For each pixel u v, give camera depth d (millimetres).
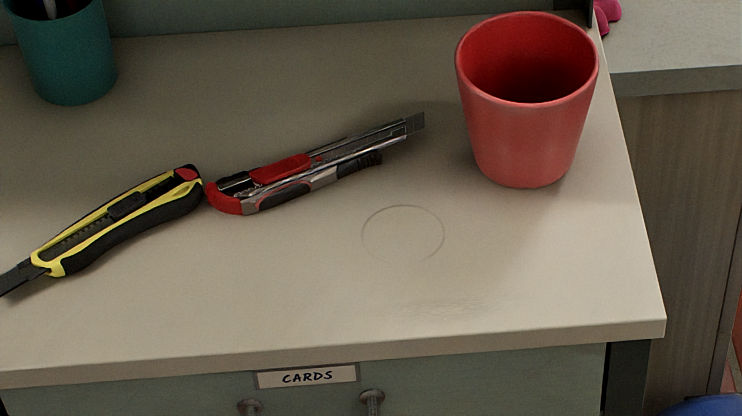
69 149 1122
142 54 1193
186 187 1076
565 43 1074
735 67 1341
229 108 1151
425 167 1108
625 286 1032
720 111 1395
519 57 1094
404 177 1102
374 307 1020
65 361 990
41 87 1144
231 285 1033
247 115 1146
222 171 1106
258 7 1199
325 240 1061
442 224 1071
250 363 1006
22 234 1065
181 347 998
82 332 1006
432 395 1068
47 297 1027
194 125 1139
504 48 1086
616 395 1097
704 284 1593
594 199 1086
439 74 1176
